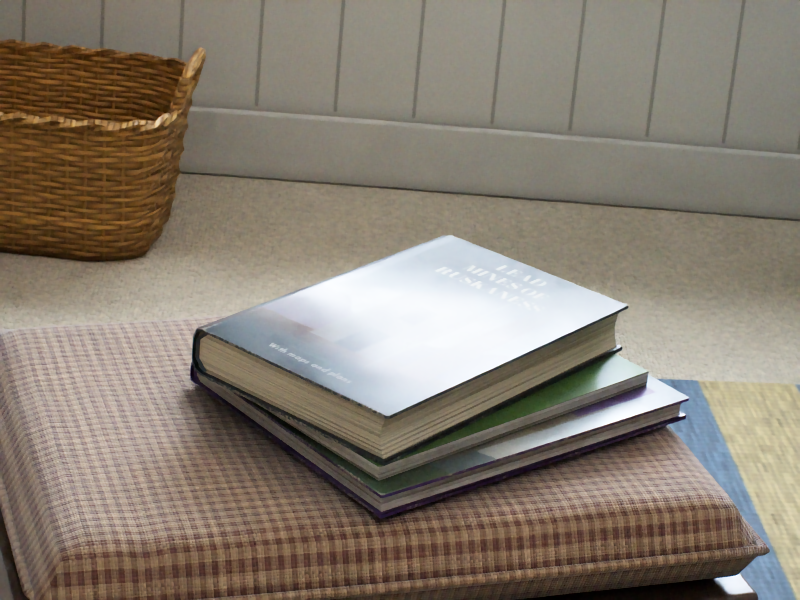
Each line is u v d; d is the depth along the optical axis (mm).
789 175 2481
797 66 2436
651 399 1302
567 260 2330
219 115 2453
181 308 2127
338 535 1161
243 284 2196
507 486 1223
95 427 1245
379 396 1181
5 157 2163
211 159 2476
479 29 2420
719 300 2260
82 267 2203
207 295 2162
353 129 2460
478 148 2469
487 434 1228
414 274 1348
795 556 1750
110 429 1244
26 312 2087
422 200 2466
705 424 1969
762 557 1744
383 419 1167
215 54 2434
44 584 1116
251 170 2482
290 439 1232
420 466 1197
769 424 1980
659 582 1234
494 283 1345
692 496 1234
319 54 2434
